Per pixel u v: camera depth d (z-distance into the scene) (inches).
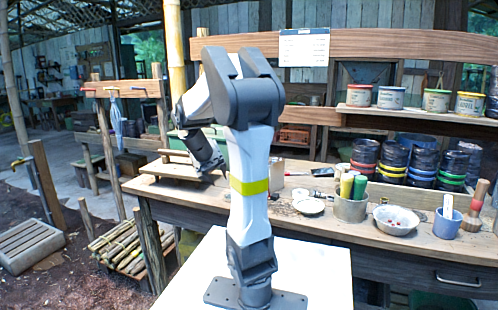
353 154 33.44
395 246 25.17
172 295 19.73
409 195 30.74
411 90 127.63
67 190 107.36
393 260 27.05
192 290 20.24
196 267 22.72
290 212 31.05
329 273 21.70
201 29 48.26
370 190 32.46
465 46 32.12
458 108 32.48
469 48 31.97
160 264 44.39
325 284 20.55
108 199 99.64
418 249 24.28
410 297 38.22
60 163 140.85
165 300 19.25
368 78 115.96
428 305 40.15
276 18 142.46
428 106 34.05
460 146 31.65
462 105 31.79
